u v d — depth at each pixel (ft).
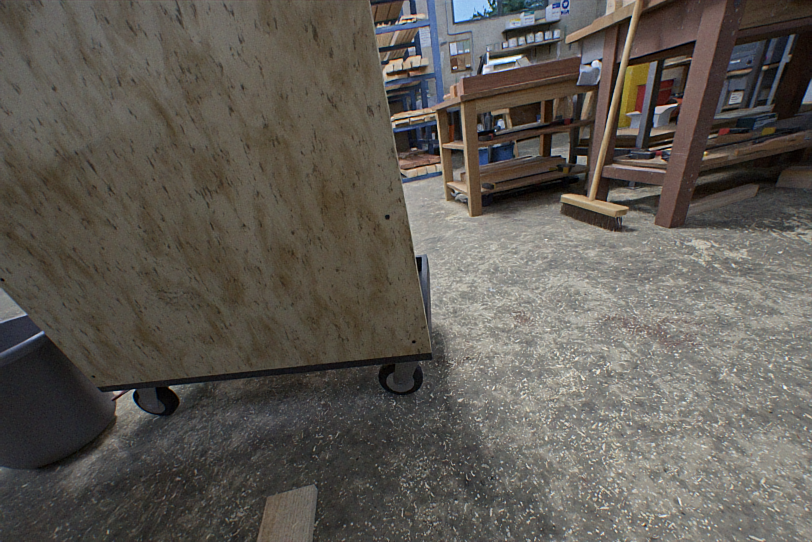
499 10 15.035
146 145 1.285
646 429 1.687
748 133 4.268
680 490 1.413
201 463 2.002
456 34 15.019
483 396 2.077
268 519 1.558
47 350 1.996
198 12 1.058
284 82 1.149
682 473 1.471
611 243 3.774
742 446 1.529
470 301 3.168
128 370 1.982
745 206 4.039
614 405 1.848
